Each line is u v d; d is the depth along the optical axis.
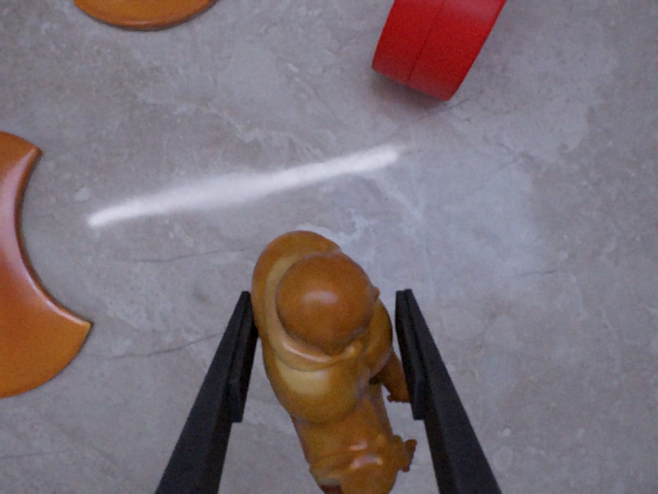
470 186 0.316
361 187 0.317
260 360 0.314
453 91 0.272
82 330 0.306
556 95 0.317
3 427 0.313
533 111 0.317
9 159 0.309
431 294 0.314
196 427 0.087
